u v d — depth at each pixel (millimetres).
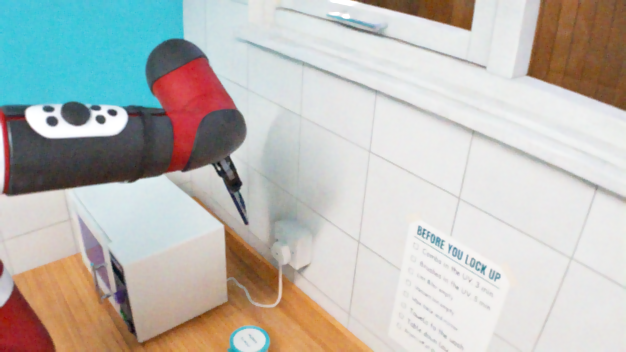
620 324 594
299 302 1214
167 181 1290
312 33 1008
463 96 719
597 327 625
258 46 1100
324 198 1055
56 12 1121
